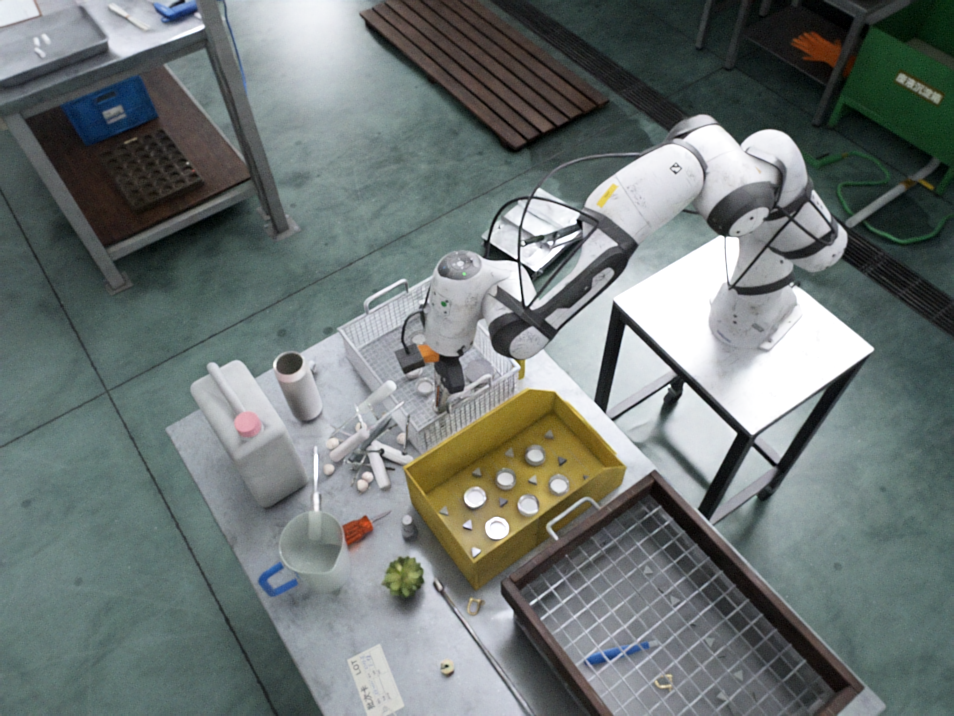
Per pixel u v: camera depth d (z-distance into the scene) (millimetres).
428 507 1334
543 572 1254
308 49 3781
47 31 2410
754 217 1184
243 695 2076
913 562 2236
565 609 1331
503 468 1484
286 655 2132
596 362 2668
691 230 3015
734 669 1268
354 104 3525
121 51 2346
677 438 2489
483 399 1596
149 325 2815
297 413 1548
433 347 1319
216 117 3496
